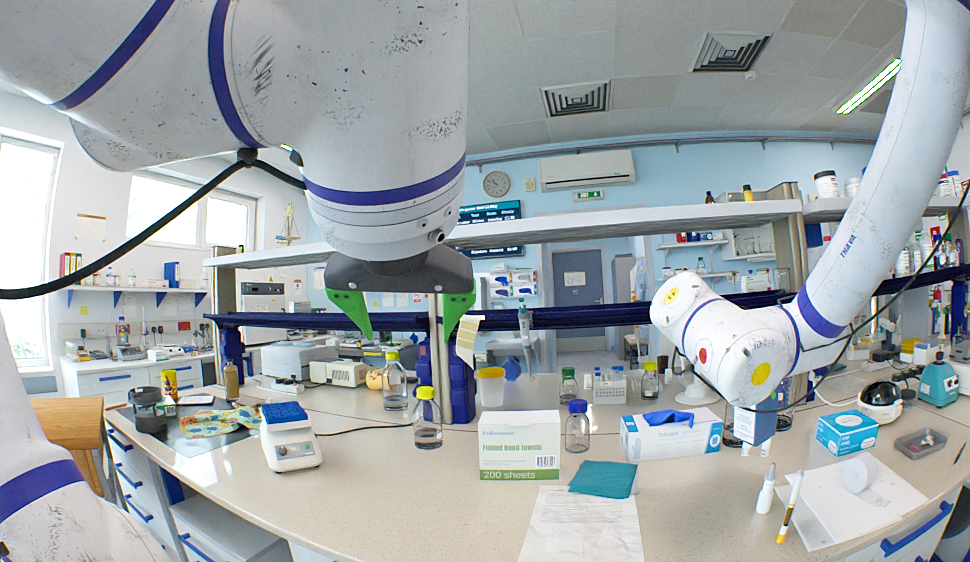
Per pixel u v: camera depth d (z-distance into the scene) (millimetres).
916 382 492
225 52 119
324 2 110
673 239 3326
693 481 604
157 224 125
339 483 758
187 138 146
